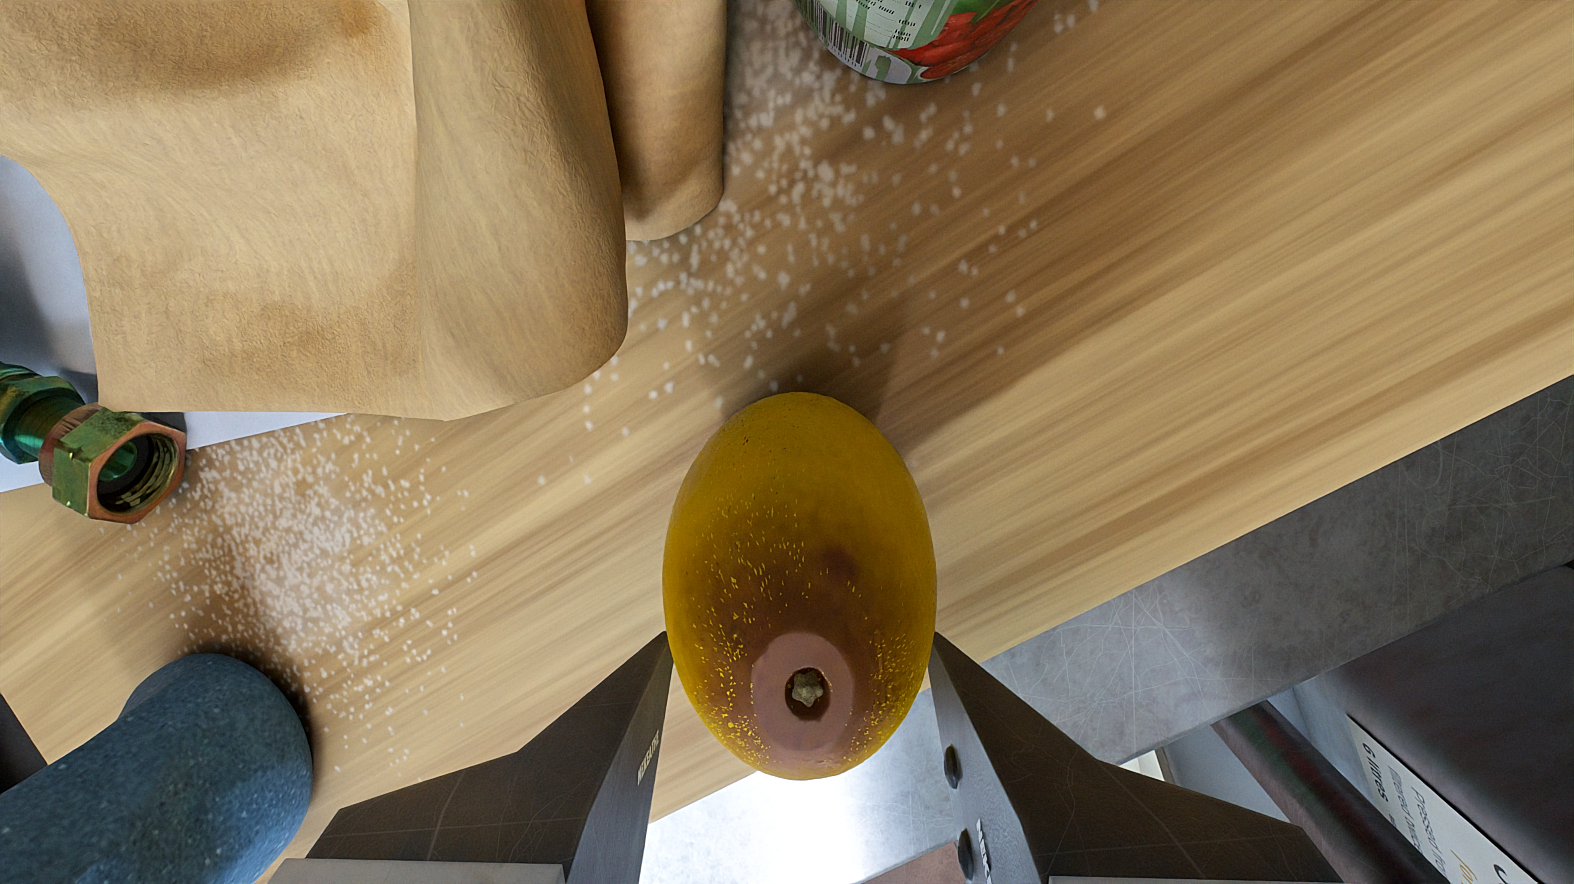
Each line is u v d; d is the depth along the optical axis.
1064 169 0.147
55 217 0.171
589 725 0.098
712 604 0.097
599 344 0.106
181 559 0.191
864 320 0.158
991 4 0.098
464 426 0.174
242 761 0.175
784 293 0.158
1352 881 0.258
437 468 0.177
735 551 0.097
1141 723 0.199
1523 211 0.140
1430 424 0.150
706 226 0.157
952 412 0.160
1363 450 0.153
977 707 0.101
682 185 0.144
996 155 0.147
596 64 0.126
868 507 0.100
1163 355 0.153
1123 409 0.156
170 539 0.190
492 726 0.193
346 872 0.071
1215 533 0.161
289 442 0.180
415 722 0.195
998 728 0.095
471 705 0.192
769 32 0.146
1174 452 0.157
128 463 0.174
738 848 0.223
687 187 0.145
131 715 0.164
